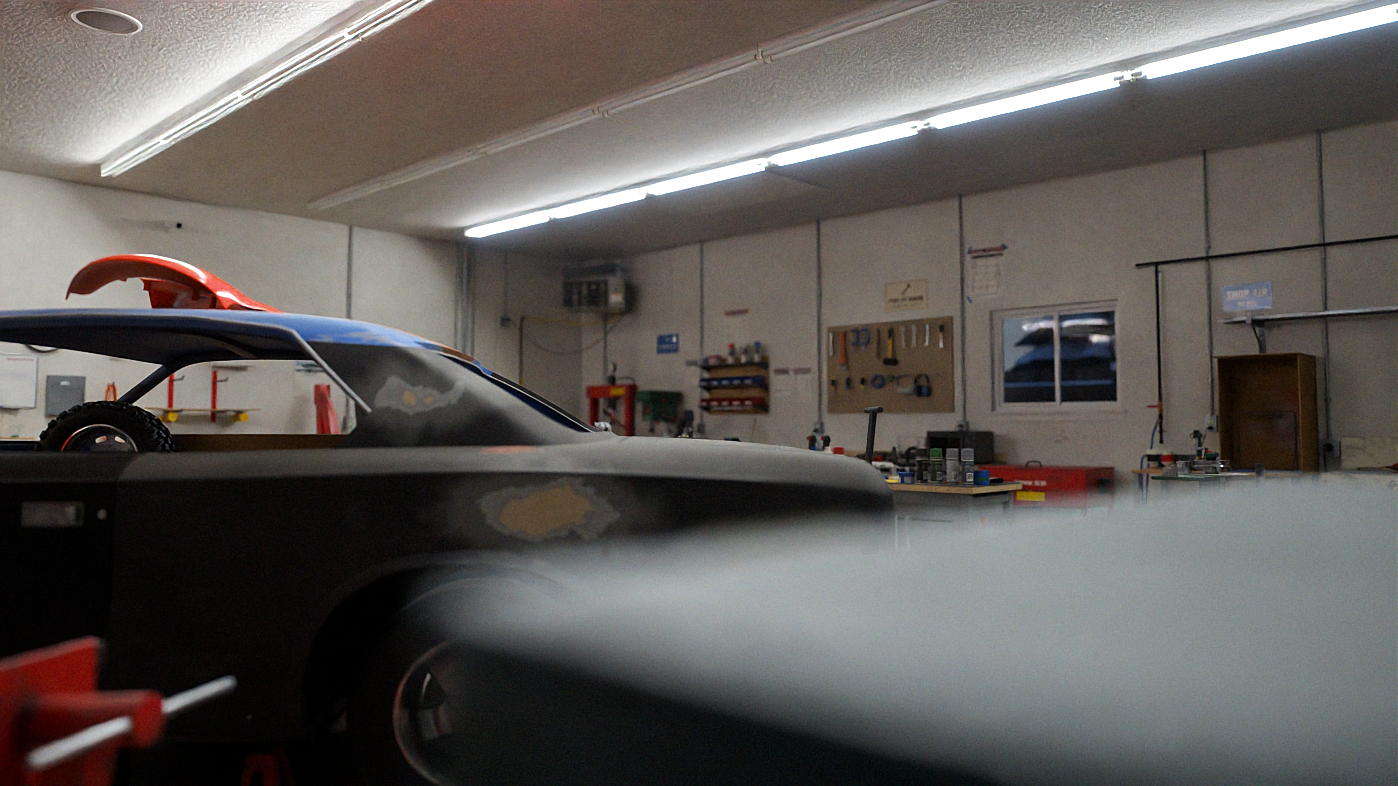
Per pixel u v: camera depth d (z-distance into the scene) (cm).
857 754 21.1
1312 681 21.3
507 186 771.7
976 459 732.8
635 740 25.8
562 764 27.7
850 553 43.2
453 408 275.3
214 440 392.7
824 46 488.8
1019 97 552.6
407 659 261.1
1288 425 629.2
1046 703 19.6
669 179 741.0
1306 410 597.9
